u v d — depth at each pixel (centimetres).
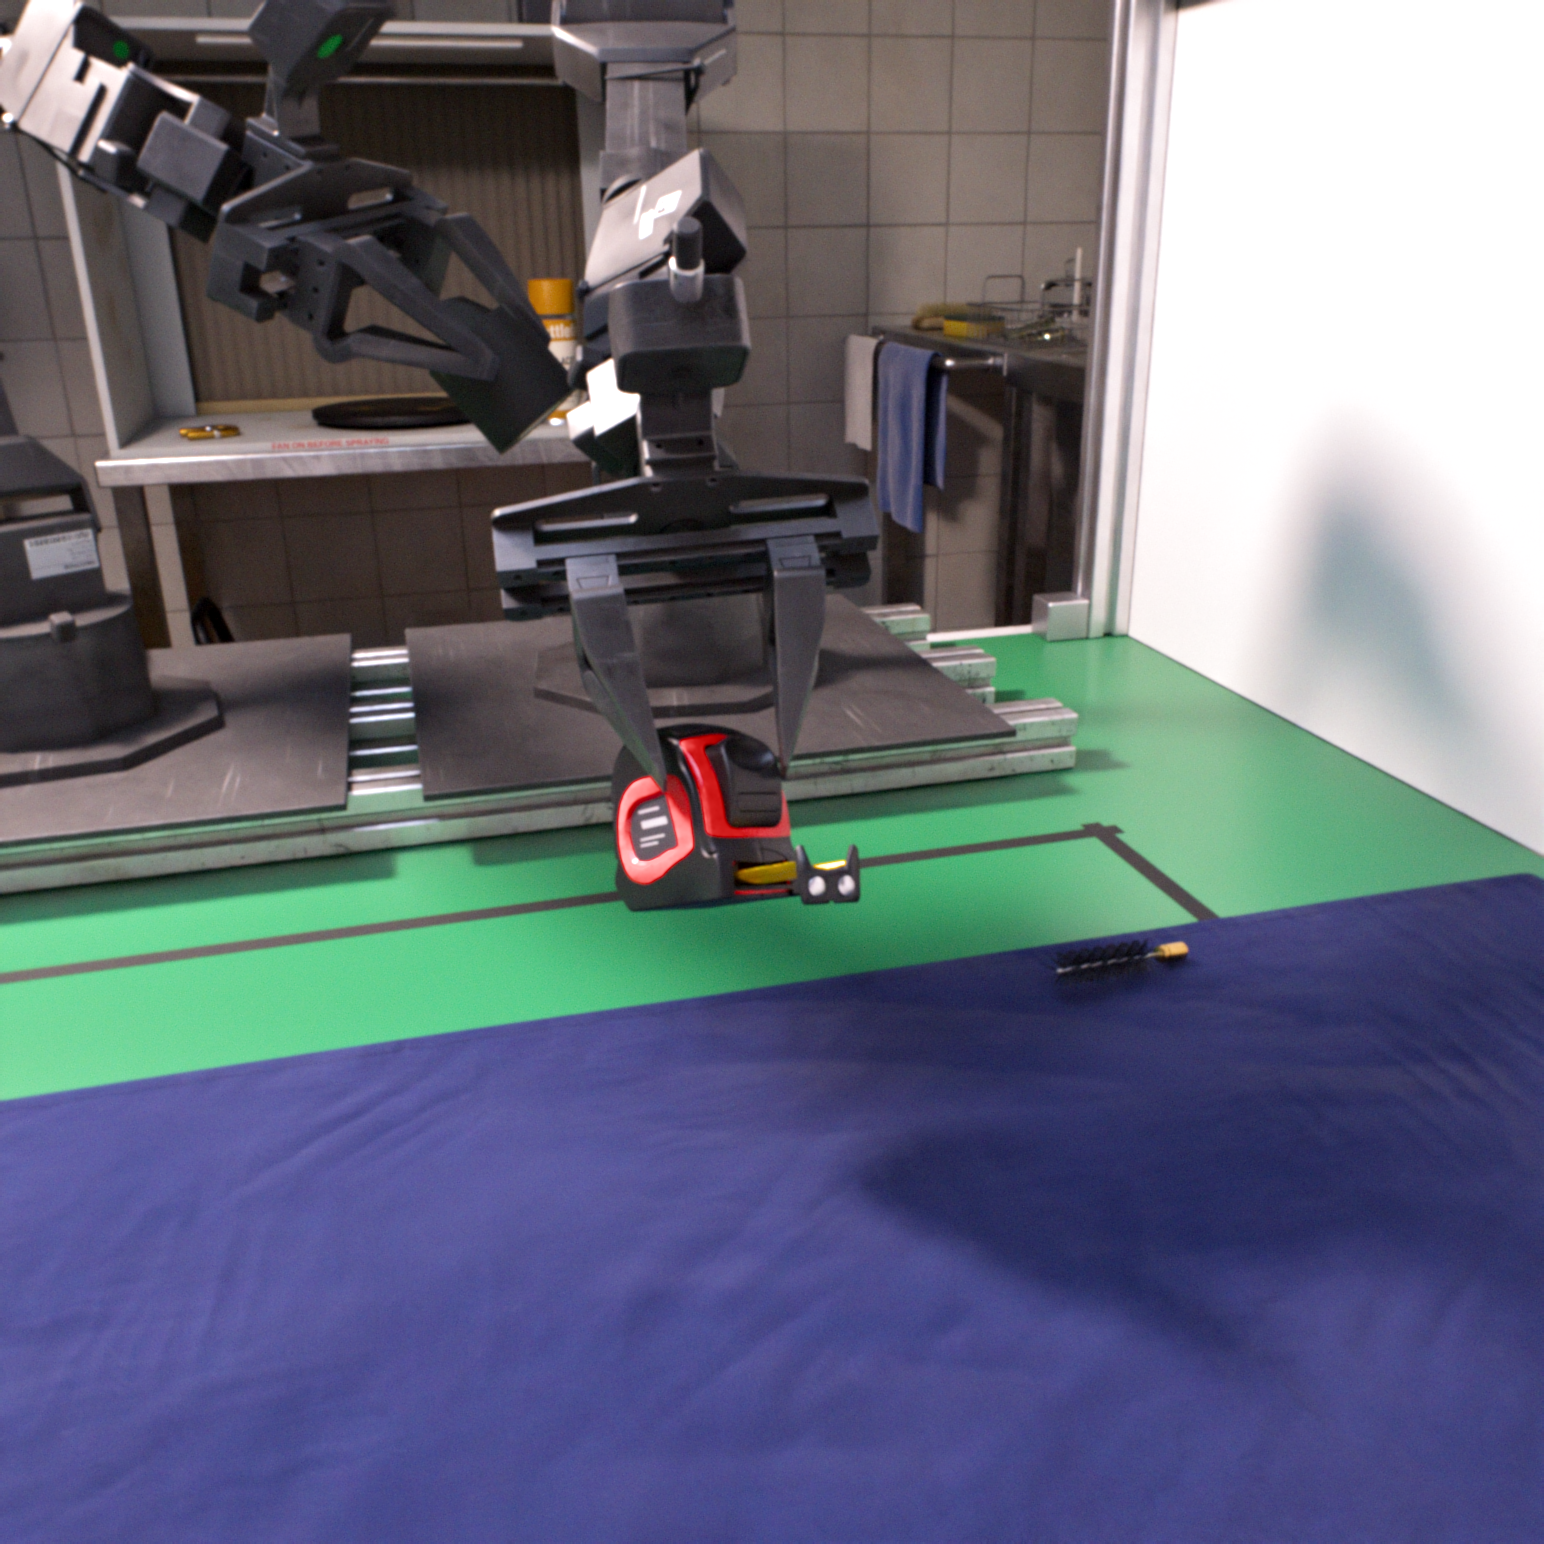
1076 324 216.2
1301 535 102.8
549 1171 57.0
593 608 52.3
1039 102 254.1
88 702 89.0
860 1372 46.8
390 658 111.4
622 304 48.1
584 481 257.0
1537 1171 56.1
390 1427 45.0
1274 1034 65.8
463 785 84.2
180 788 84.4
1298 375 101.1
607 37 76.0
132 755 87.9
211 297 60.0
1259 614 109.0
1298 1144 58.0
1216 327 110.3
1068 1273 51.1
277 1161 57.9
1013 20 248.0
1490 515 84.9
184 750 90.5
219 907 79.9
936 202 255.6
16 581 88.9
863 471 269.9
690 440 54.6
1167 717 108.0
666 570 59.1
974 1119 59.9
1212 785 94.9
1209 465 113.4
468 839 88.3
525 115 218.4
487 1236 53.4
